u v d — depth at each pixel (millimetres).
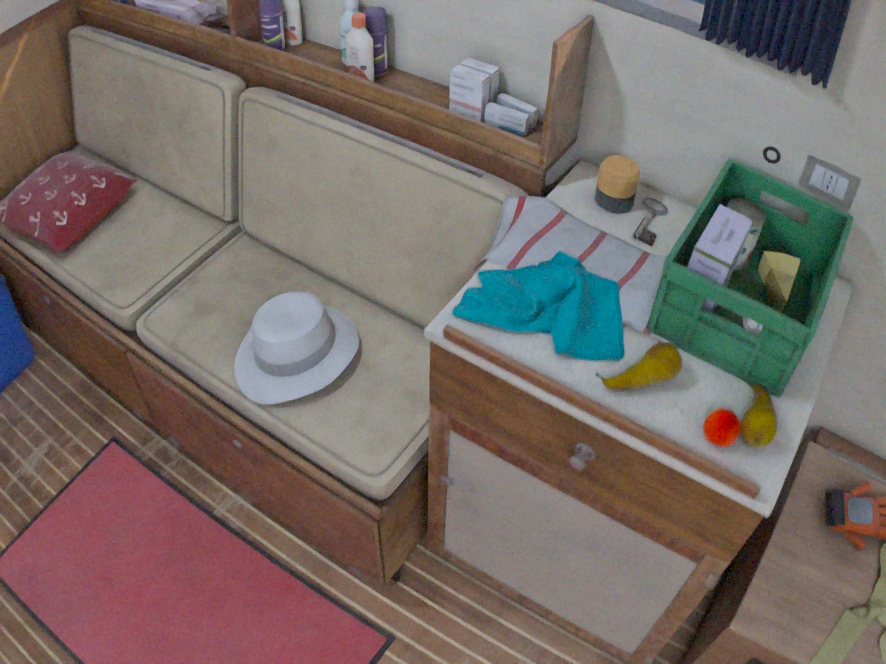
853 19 1066
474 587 1869
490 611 1825
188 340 1765
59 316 2036
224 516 1985
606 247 1416
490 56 1570
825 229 1303
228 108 1824
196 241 1992
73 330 2025
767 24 1128
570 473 1302
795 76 1199
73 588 1804
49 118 2183
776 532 1461
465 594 1856
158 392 1863
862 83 1125
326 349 1681
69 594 1792
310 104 1739
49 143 2228
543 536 1505
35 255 1978
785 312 1312
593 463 1246
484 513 1585
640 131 1474
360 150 1643
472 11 1520
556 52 1296
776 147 1310
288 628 1777
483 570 1774
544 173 1495
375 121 1669
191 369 1727
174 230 2017
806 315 1308
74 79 2146
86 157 2252
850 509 1435
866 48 1082
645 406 1181
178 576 1854
